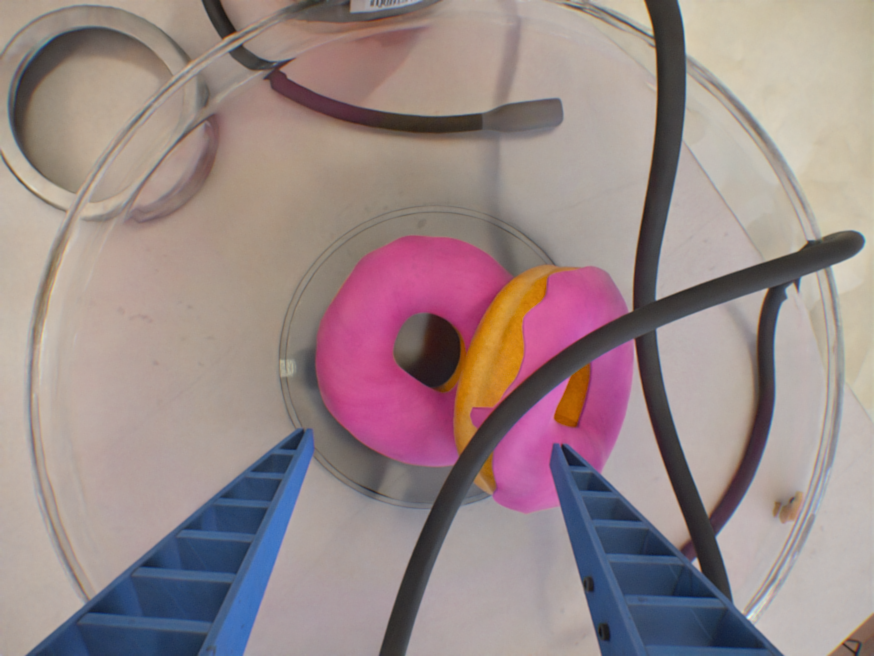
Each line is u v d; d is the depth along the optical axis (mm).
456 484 145
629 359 198
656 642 96
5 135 190
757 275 135
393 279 190
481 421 155
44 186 194
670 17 128
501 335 158
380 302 190
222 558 103
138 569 92
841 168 252
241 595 91
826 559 277
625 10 230
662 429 169
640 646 83
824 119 248
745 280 135
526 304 158
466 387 162
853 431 270
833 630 283
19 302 212
